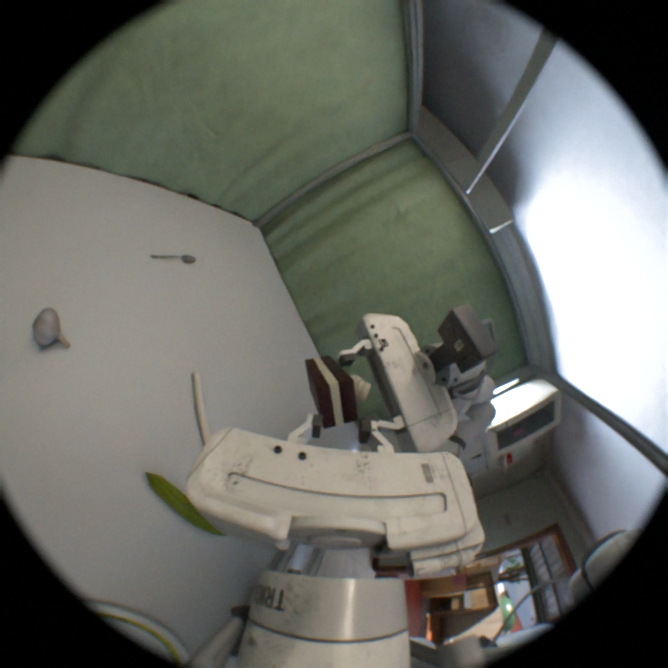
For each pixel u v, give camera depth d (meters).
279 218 0.887
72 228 0.139
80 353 0.149
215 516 0.060
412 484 0.099
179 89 0.146
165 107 0.168
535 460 1.155
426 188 0.650
